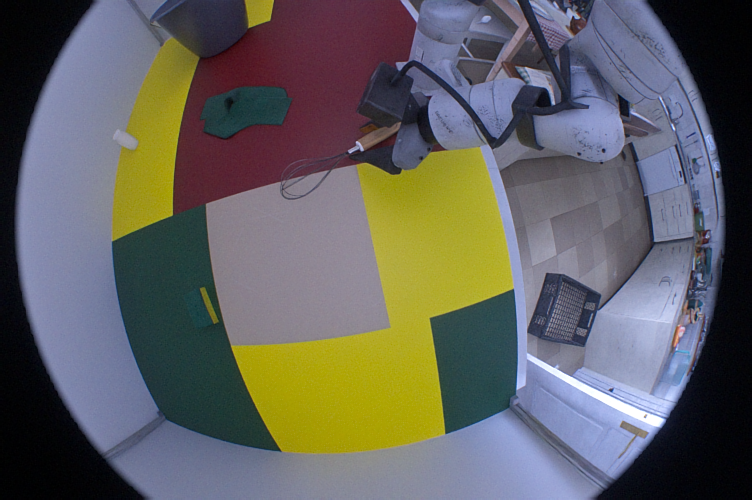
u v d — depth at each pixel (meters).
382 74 0.213
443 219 0.400
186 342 0.352
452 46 0.292
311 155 0.409
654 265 0.792
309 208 0.397
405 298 0.381
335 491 0.200
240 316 0.368
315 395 0.351
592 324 0.906
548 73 0.722
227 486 0.143
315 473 0.254
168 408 0.310
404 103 0.224
